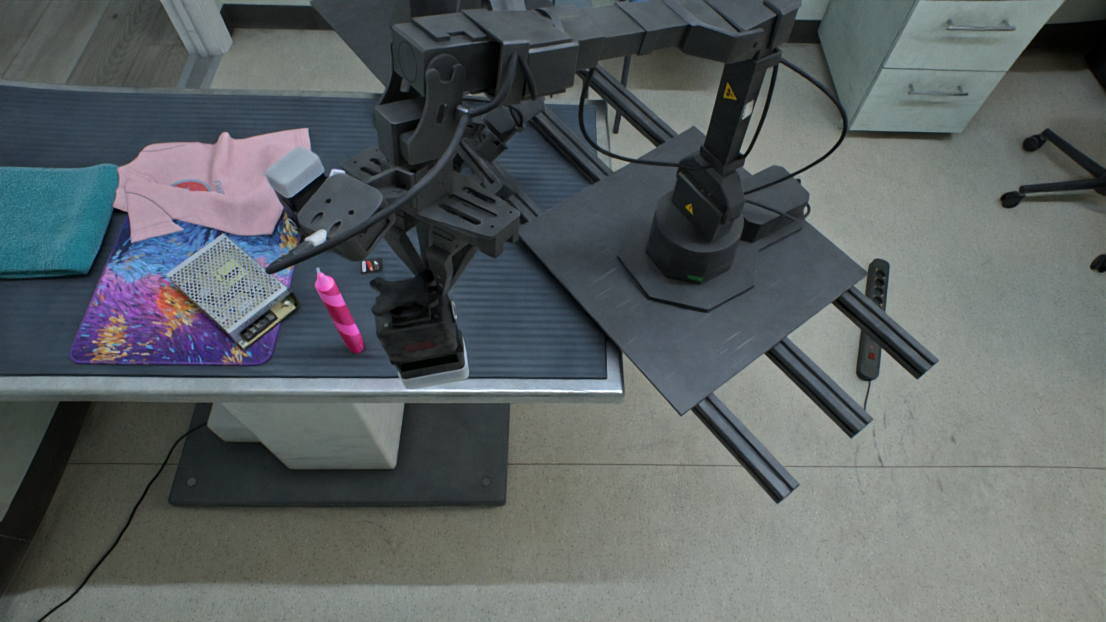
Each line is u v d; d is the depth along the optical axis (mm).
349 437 1420
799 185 998
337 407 1276
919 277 2034
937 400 1822
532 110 918
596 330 961
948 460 1734
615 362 940
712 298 942
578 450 1713
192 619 1484
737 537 1616
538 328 959
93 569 1527
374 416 1396
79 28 2487
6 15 2492
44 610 1491
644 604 1531
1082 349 1921
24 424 1531
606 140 1166
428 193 500
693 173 859
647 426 1754
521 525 1613
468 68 454
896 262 2060
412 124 463
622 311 937
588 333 958
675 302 937
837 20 2363
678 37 566
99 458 1664
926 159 2293
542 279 1004
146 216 1026
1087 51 2612
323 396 907
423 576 1547
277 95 1193
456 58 444
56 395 898
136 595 1506
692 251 895
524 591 1537
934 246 2098
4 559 1505
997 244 2111
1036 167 2291
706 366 896
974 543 1626
